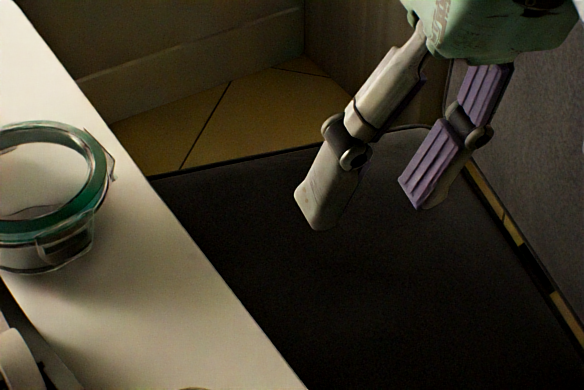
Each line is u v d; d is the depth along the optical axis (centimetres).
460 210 116.1
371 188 118.7
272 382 65.1
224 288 71.1
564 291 103.5
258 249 113.1
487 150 115.3
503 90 35.9
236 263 111.3
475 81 36.5
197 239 113.8
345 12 200.4
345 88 211.2
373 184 119.2
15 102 87.1
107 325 68.5
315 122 204.8
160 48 202.0
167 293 70.7
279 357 66.6
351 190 36.3
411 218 114.9
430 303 105.4
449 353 100.7
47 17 184.1
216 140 200.7
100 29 191.9
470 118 37.7
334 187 35.9
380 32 191.7
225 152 197.9
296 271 110.6
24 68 90.9
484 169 117.1
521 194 108.6
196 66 207.9
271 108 208.2
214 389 64.6
